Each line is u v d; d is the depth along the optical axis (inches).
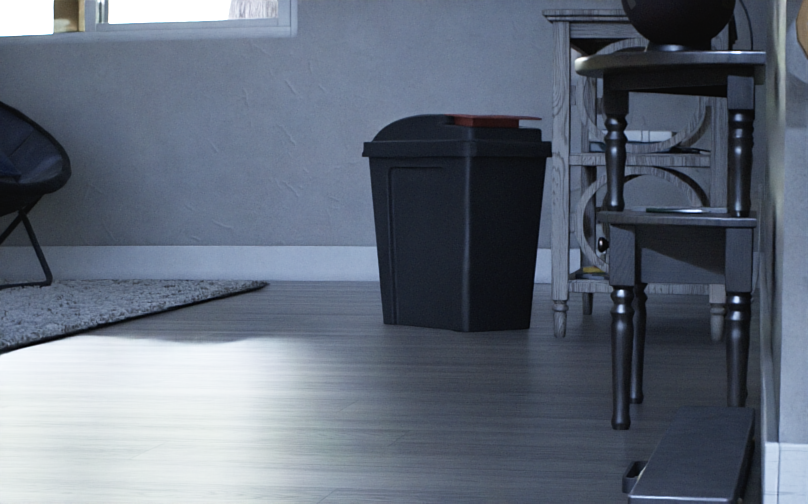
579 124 257.93
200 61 266.48
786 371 75.54
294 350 165.39
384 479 96.99
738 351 109.36
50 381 142.16
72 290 235.18
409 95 261.71
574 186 259.38
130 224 272.06
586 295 205.70
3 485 95.37
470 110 260.44
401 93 261.87
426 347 168.03
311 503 90.10
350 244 266.50
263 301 226.46
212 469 100.27
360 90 262.88
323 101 264.09
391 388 136.83
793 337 75.28
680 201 256.96
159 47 267.28
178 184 269.83
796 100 73.81
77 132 271.46
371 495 92.28
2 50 271.69
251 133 266.71
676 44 113.40
